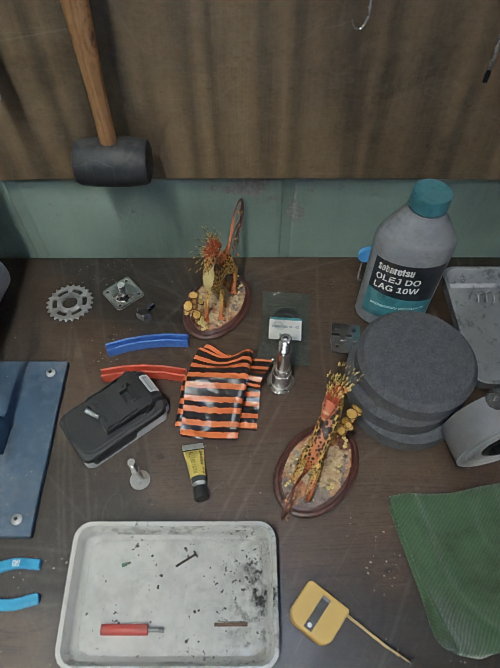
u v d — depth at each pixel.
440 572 0.573
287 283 0.823
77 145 0.605
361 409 0.647
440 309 0.795
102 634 0.533
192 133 0.648
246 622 0.551
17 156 0.672
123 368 0.717
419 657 0.533
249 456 0.659
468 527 0.602
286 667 0.528
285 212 0.783
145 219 0.791
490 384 0.683
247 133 0.649
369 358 0.631
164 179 0.730
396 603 0.563
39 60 0.568
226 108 0.620
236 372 0.686
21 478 0.630
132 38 0.550
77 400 0.703
